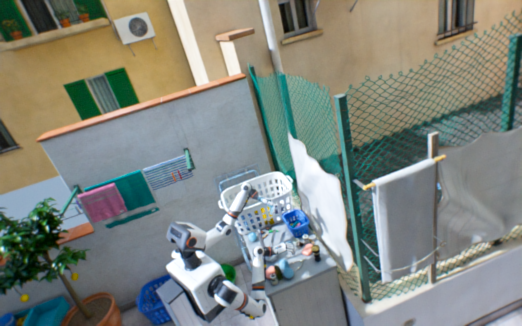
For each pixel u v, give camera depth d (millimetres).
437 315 2051
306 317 2012
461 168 1703
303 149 2089
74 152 2532
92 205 2519
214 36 3418
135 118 2565
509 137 1713
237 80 2673
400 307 1896
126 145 2627
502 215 1948
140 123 2591
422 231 1645
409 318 1973
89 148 2553
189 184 2923
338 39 3828
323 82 3988
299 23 3927
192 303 1548
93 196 2494
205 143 2815
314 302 1980
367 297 1905
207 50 3453
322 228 2201
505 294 2183
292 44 3692
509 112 1672
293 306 1937
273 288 1858
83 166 2593
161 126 2648
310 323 2048
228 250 3342
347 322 2230
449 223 1835
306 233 2199
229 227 1950
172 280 1557
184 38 5583
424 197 1541
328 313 2059
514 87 1617
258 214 2504
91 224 2803
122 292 3167
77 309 2929
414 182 1464
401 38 4062
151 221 2958
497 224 1869
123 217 2740
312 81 3941
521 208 1959
